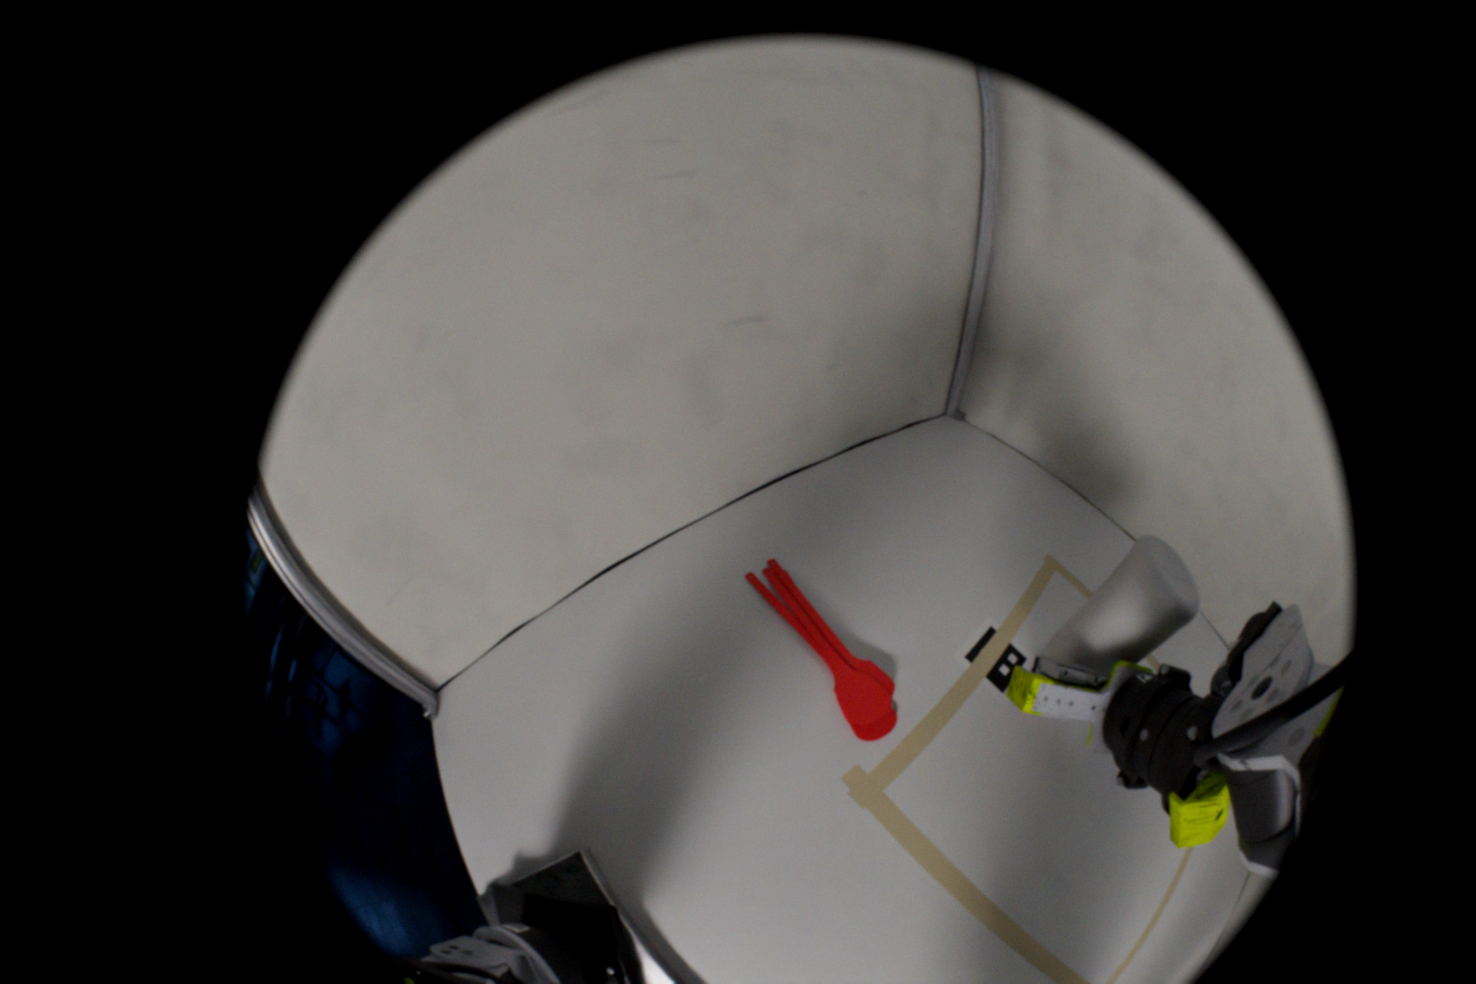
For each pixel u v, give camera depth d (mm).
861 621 358
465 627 285
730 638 347
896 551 416
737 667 328
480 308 125
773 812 248
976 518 456
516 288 136
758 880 212
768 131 114
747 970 158
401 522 171
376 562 157
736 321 294
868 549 417
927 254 336
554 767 256
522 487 263
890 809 247
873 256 307
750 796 256
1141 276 168
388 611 188
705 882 208
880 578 391
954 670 322
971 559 409
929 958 158
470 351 144
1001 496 491
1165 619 131
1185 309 136
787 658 334
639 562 408
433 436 160
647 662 329
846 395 468
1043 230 245
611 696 305
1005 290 391
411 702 900
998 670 319
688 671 324
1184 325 158
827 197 212
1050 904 167
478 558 262
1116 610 168
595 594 379
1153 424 316
